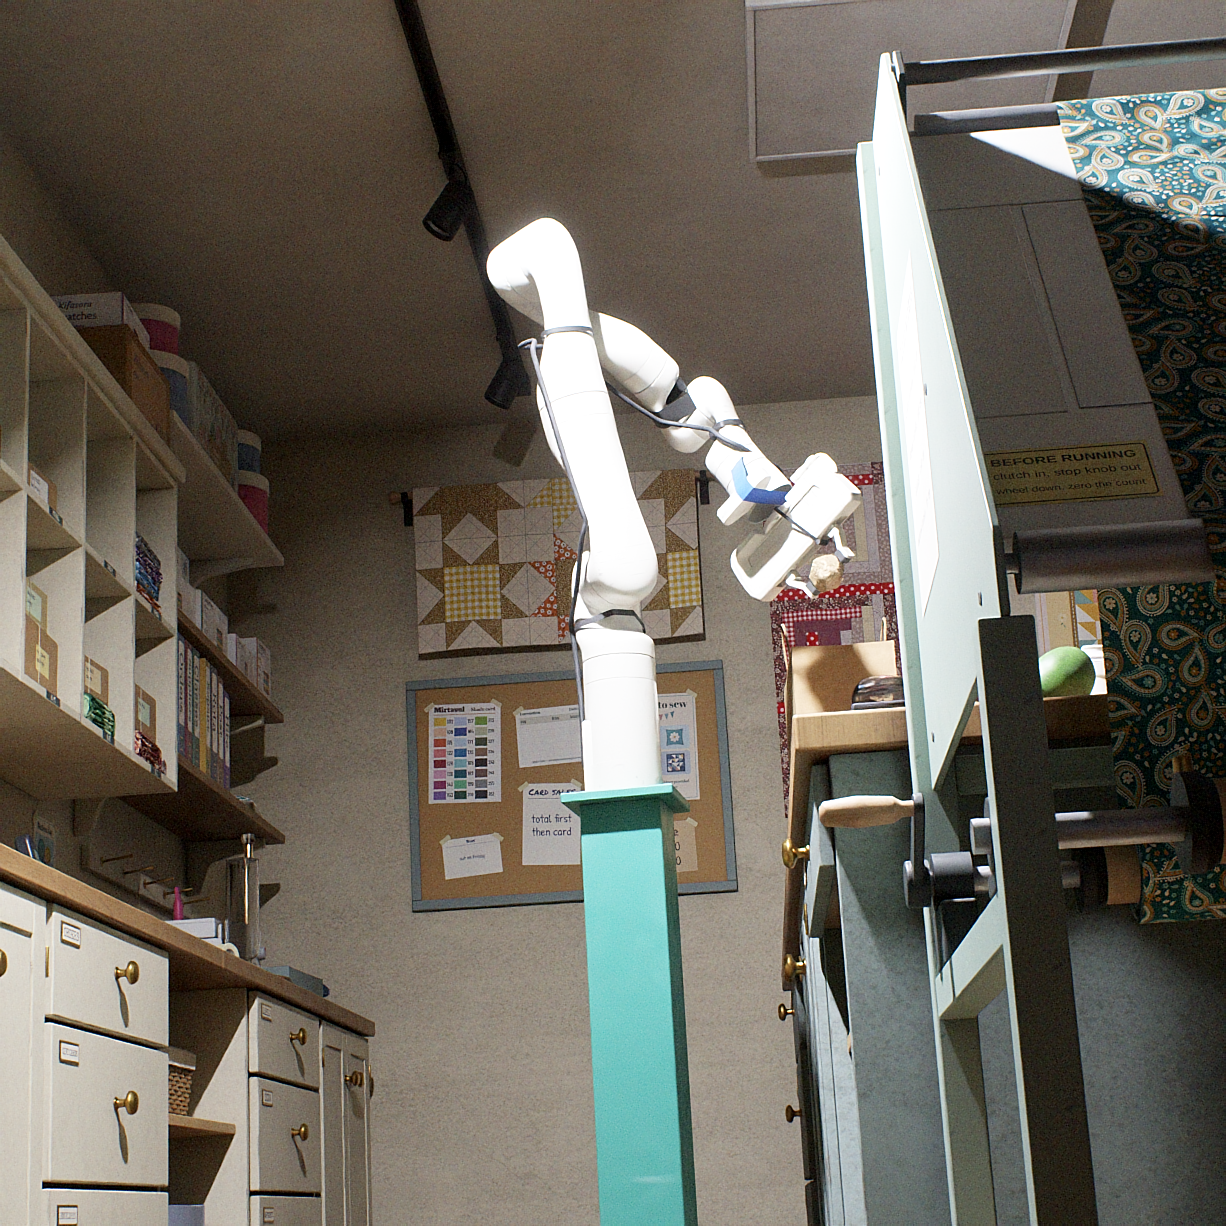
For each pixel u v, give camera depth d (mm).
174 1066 3776
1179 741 2117
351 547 5894
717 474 2940
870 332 5479
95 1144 3030
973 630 1694
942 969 2049
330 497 5934
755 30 3976
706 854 5603
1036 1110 1434
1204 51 2103
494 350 5457
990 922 1588
